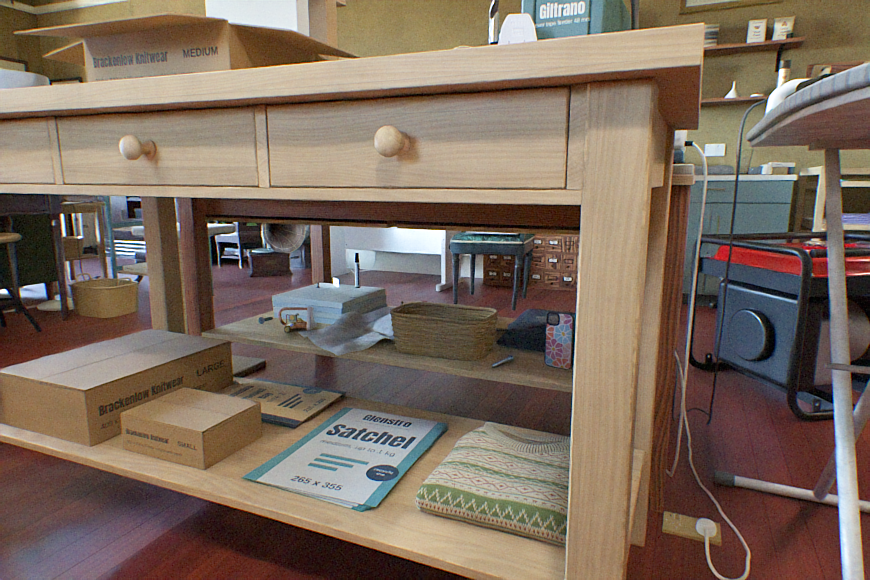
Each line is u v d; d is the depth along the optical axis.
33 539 1.246
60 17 6.051
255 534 1.255
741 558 1.185
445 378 2.240
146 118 0.851
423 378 2.239
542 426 1.805
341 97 0.699
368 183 0.717
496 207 1.402
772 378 1.971
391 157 0.698
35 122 0.952
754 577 1.129
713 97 3.739
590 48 0.541
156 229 1.646
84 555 1.191
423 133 0.675
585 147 0.597
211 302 1.887
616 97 0.576
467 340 1.544
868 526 1.302
